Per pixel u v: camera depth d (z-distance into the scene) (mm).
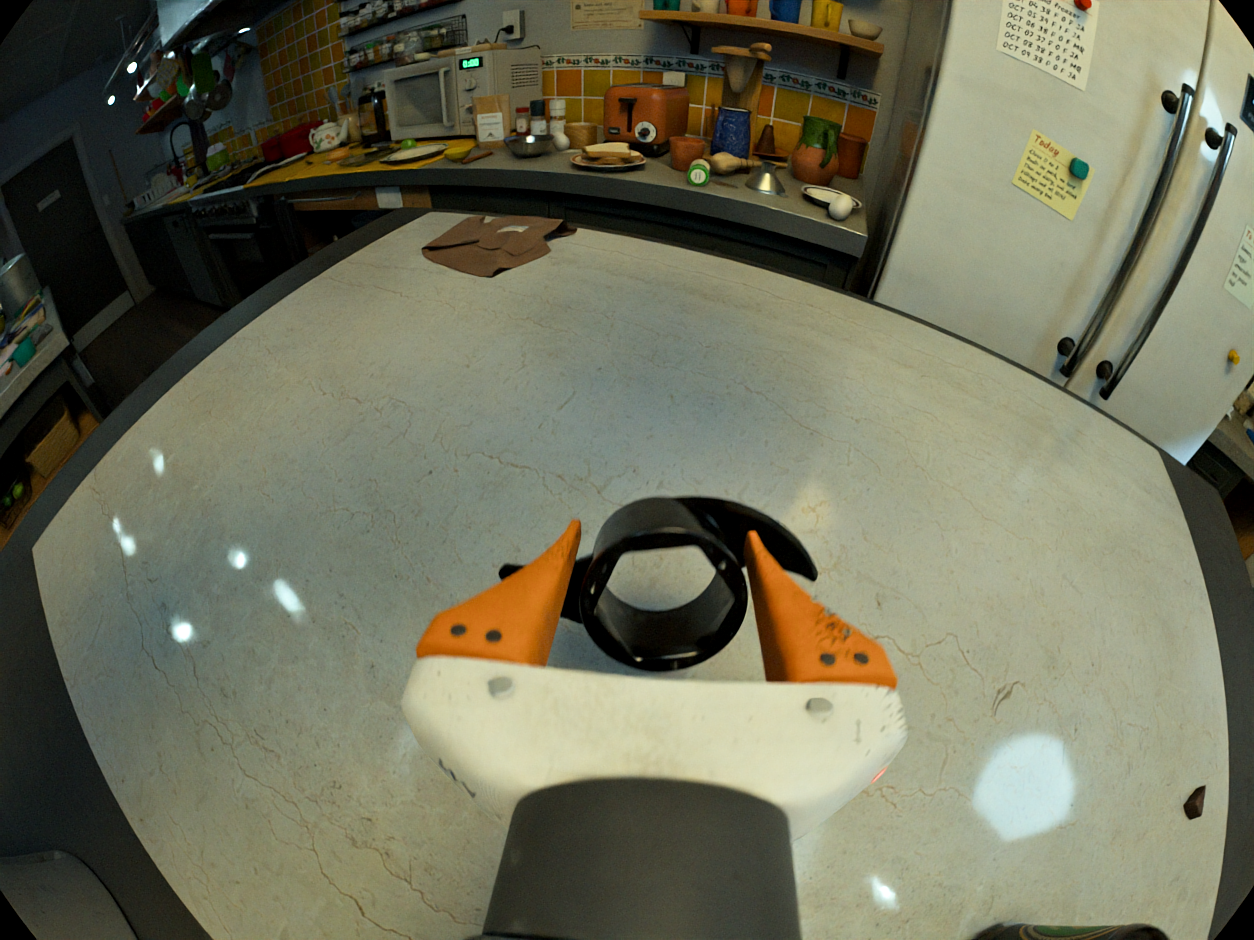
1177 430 504
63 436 680
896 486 373
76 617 226
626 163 894
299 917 140
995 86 382
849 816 205
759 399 439
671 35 1039
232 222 1505
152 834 138
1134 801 152
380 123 1247
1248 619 217
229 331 539
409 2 1088
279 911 138
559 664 272
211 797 176
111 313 2526
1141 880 99
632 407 425
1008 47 323
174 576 279
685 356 480
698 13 821
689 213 871
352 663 259
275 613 275
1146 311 441
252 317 561
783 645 116
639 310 539
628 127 953
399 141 1374
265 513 331
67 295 1956
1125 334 494
